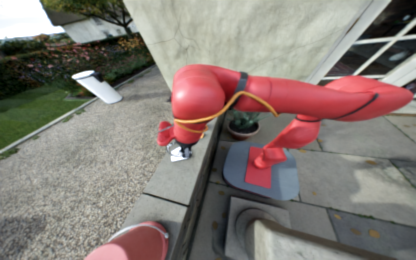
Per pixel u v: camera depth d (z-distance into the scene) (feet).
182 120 0.509
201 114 0.454
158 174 1.971
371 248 2.059
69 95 8.968
